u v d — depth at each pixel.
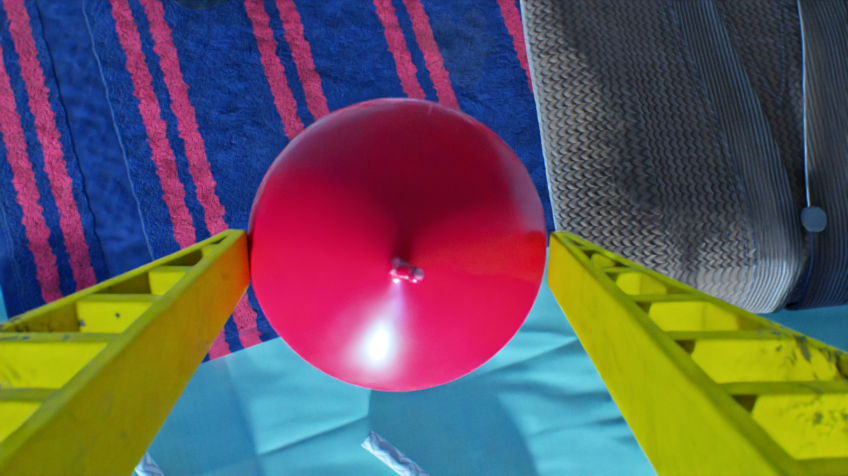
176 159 0.366
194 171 0.366
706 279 0.332
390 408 0.357
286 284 0.139
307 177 0.135
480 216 0.136
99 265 0.352
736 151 0.347
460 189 0.135
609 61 0.351
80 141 0.363
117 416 0.077
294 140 0.138
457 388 0.362
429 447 0.355
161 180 0.363
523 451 0.359
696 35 0.366
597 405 0.368
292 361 0.356
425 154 0.134
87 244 0.353
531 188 0.143
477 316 0.141
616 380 0.100
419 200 0.132
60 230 0.353
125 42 0.376
